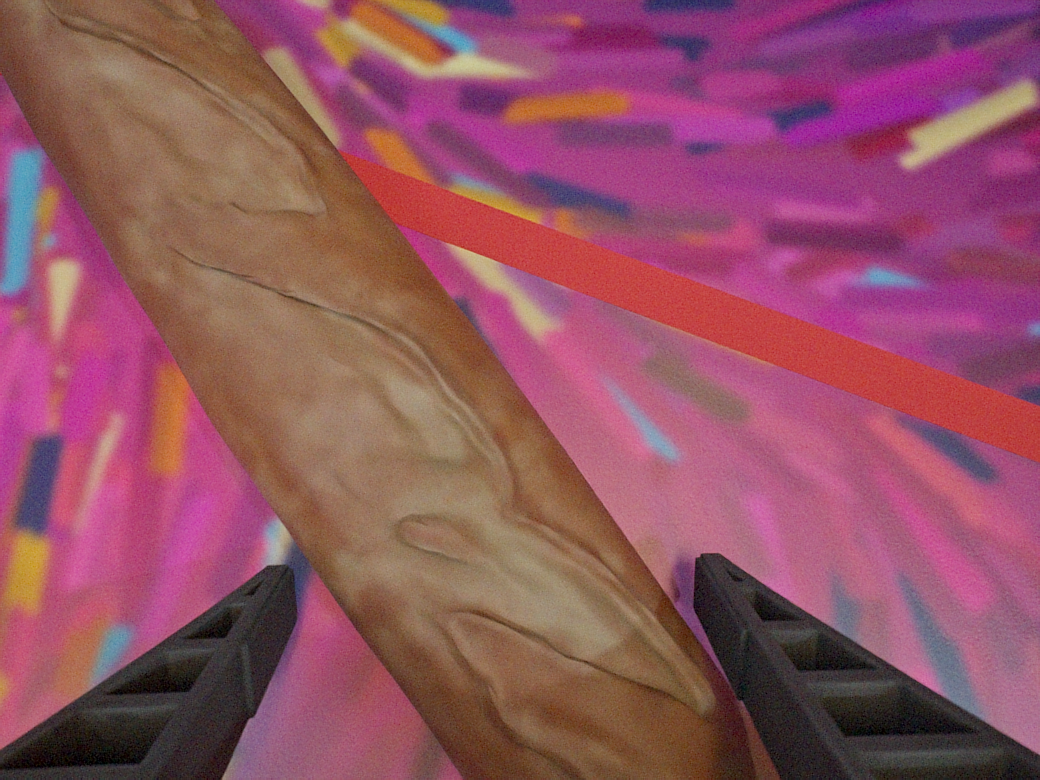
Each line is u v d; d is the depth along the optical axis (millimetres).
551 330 174
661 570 161
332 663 156
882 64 191
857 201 182
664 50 191
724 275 177
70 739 100
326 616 158
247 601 130
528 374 171
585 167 183
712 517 164
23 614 157
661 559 162
